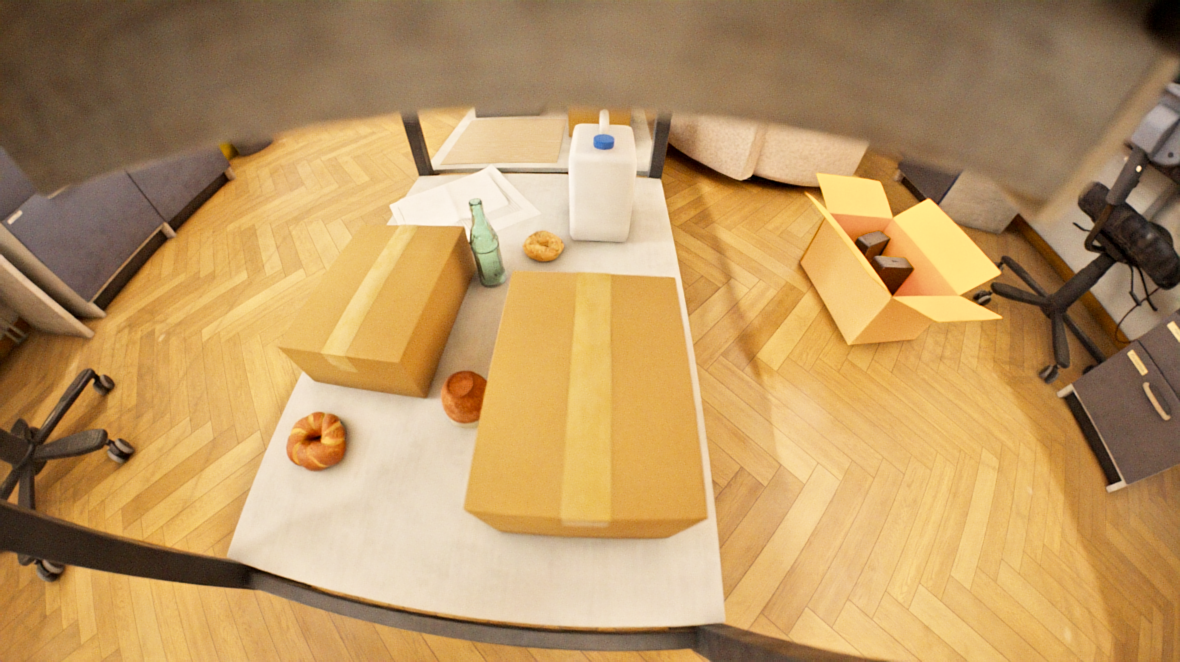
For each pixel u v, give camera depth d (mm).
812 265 1089
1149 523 513
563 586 429
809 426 792
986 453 723
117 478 596
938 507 651
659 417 384
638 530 385
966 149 87
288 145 1785
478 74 85
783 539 638
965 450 733
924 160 93
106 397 730
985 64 66
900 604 537
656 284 507
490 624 416
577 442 365
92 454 617
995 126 79
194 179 1292
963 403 821
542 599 418
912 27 64
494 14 73
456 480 512
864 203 1005
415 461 525
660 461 354
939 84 74
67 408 592
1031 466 687
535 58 82
